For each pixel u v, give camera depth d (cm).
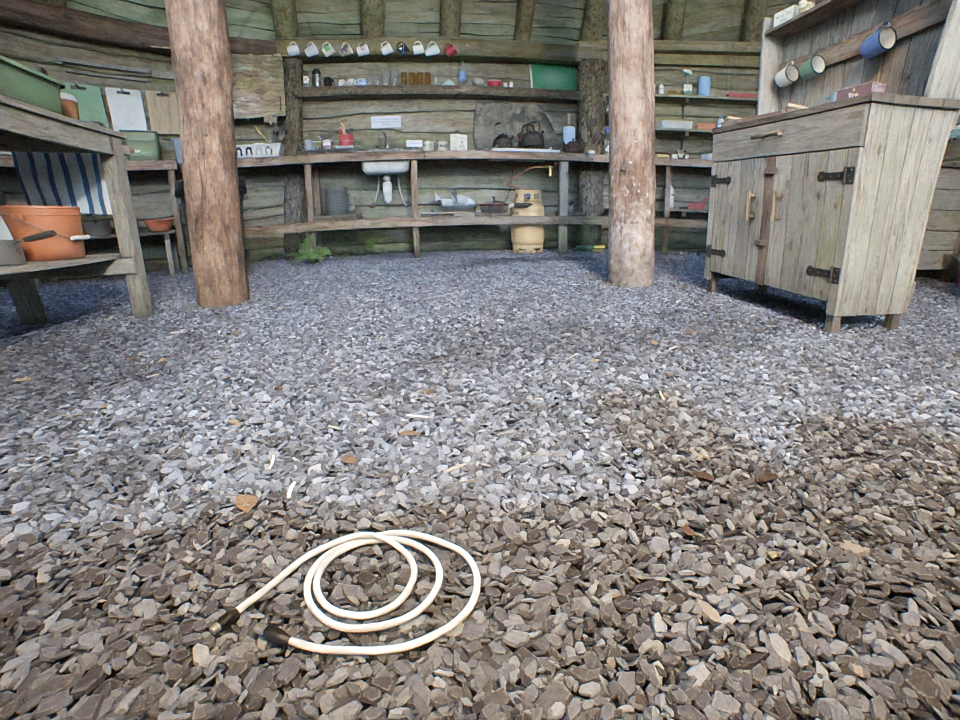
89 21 293.6
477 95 408.7
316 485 72.1
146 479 72.0
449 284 261.8
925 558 53.7
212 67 185.7
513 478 75.7
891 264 157.6
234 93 346.1
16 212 150.1
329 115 402.4
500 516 67.0
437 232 454.8
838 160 149.5
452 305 205.7
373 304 209.5
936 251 300.7
